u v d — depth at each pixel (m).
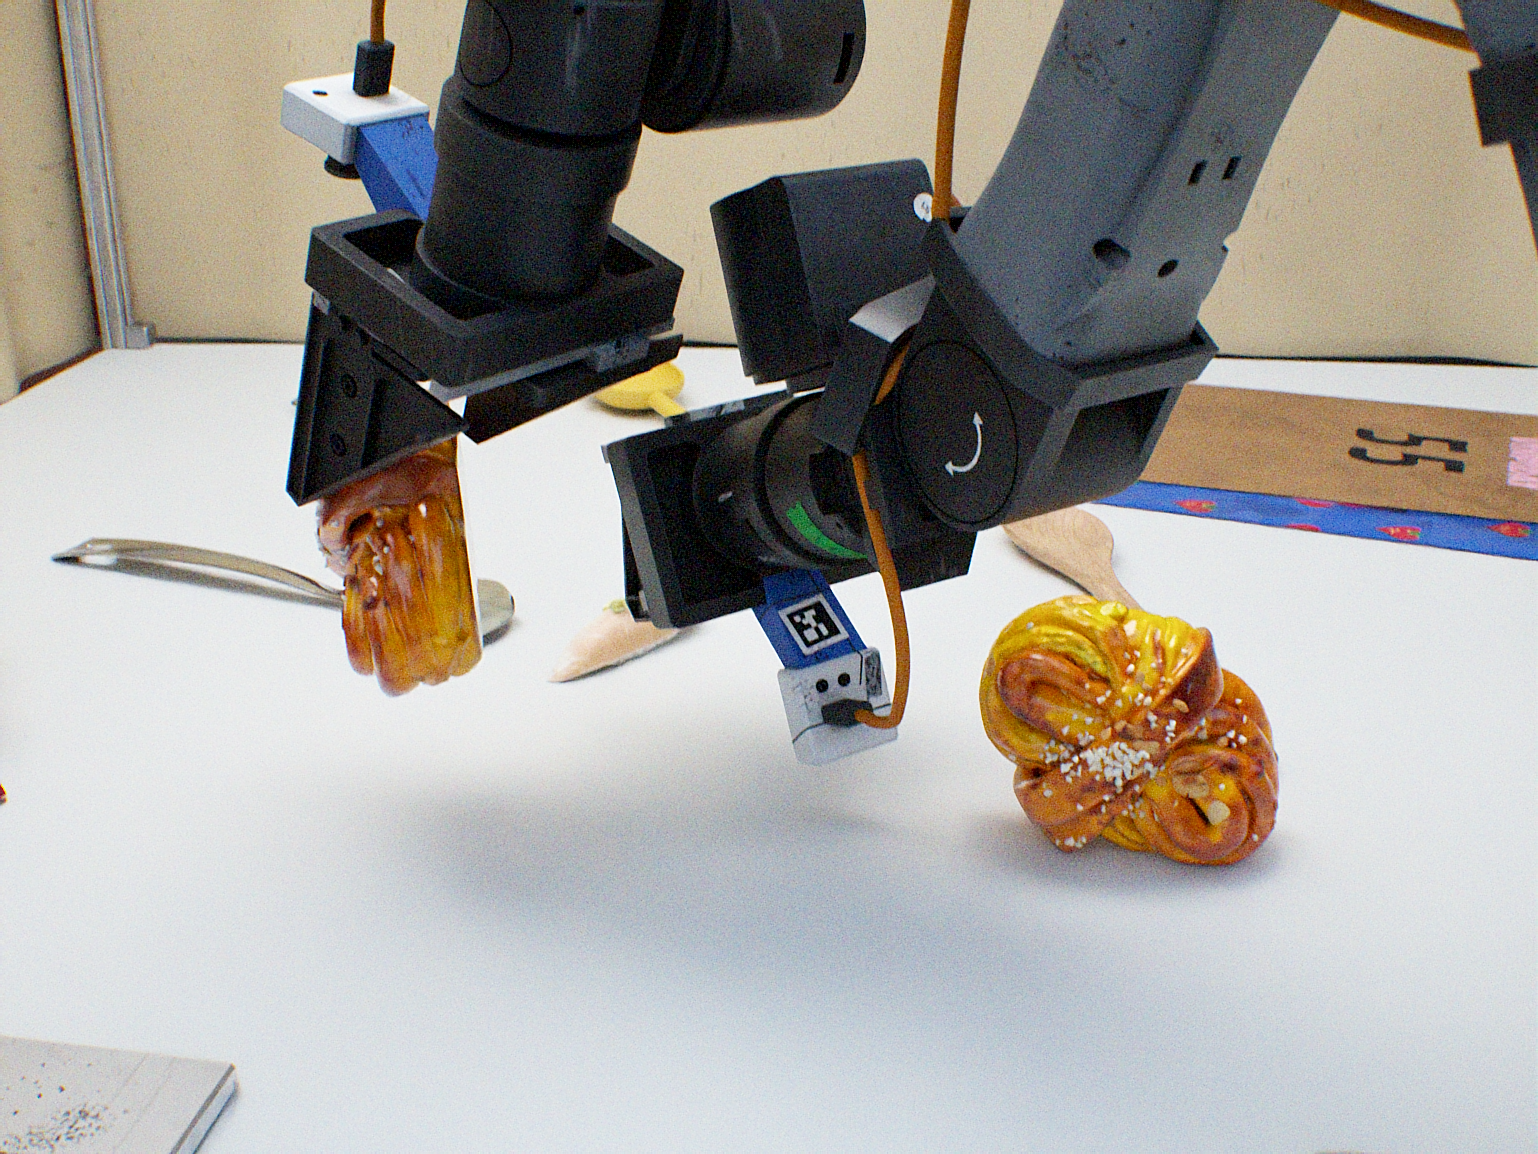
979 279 0.478
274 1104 0.524
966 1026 0.556
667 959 0.595
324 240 0.547
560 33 0.497
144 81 1.349
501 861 0.656
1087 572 0.872
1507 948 0.583
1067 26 0.432
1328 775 0.701
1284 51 0.418
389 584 0.601
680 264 1.346
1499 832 0.654
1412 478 1.024
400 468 0.605
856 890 0.633
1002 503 0.506
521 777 0.717
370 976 0.587
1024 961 0.588
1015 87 1.264
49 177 1.331
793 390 0.586
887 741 0.660
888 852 0.656
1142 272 0.456
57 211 1.345
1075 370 0.468
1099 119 0.431
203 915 0.623
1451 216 1.243
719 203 0.576
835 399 0.541
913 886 0.634
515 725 0.761
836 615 0.662
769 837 0.669
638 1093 0.528
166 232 1.394
